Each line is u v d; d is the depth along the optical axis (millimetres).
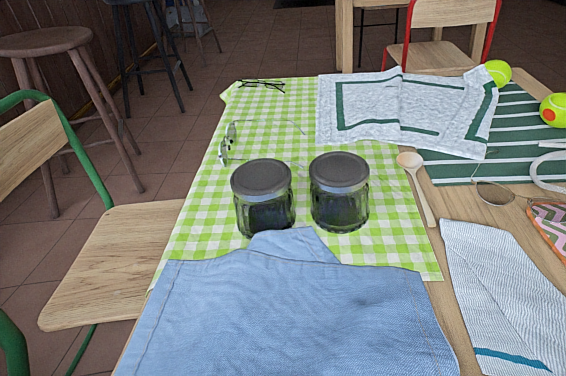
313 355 386
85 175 1994
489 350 407
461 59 1861
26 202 1843
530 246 517
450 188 623
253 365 384
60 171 2041
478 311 440
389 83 954
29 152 871
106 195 1079
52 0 2249
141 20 3326
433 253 513
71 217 1727
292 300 455
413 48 2035
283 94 963
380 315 415
